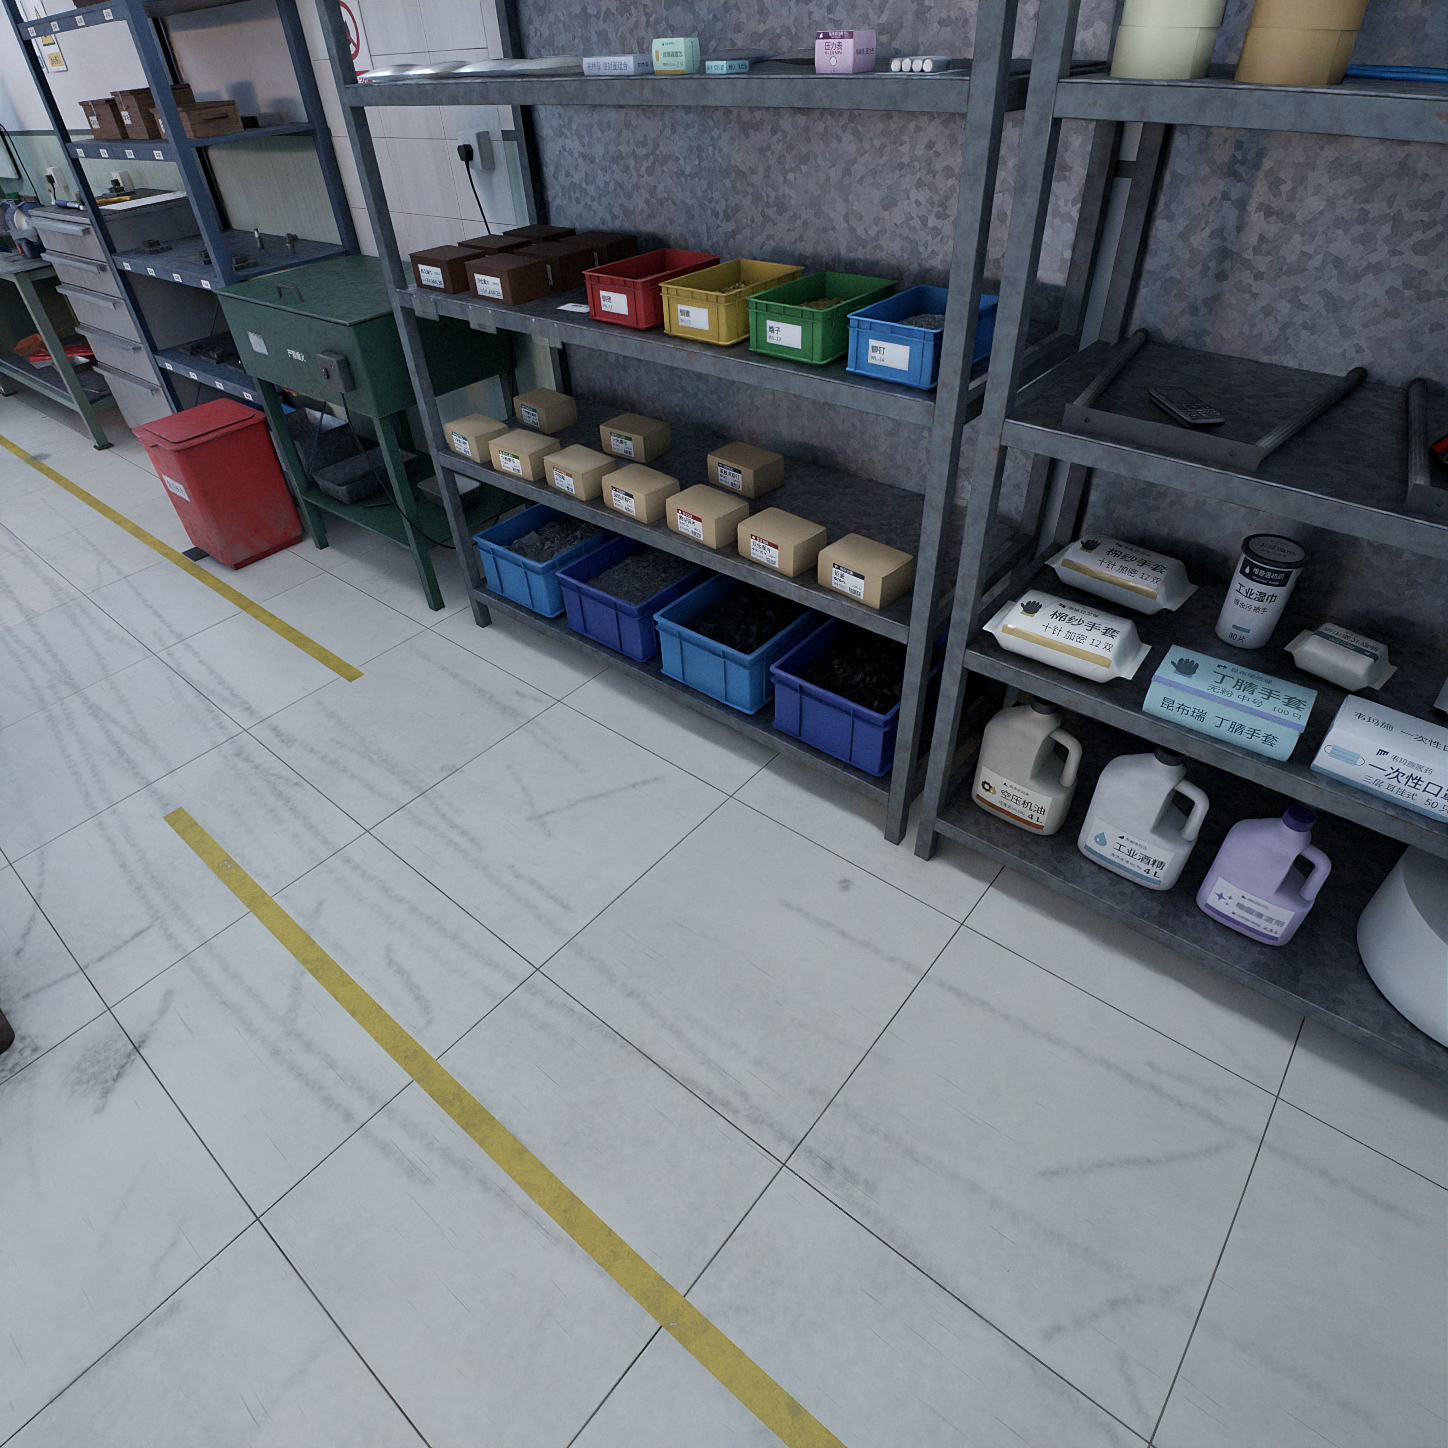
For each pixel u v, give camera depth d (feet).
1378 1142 4.378
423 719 7.422
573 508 6.452
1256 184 4.066
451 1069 4.939
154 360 10.630
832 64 3.601
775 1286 4.024
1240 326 4.438
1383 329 4.047
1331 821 5.509
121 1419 3.654
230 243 9.849
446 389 7.789
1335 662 4.331
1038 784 5.296
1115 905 5.083
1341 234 3.956
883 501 6.212
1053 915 5.602
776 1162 4.472
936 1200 4.291
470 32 6.663
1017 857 5.400
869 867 5.978
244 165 9.778
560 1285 4.058
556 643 8.228
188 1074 4.953
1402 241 3.822
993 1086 4.736
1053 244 4.813
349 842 6.344
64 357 11.959
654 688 7.055
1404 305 3.944
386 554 9.747
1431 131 2.508
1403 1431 3.439
